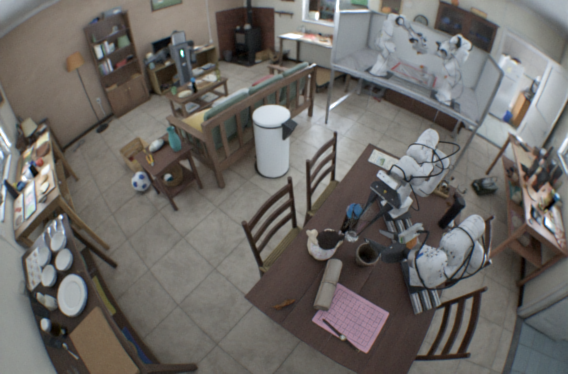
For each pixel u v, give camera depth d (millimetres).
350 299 947
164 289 1607
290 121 2022
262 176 2484
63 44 2023
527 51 2691
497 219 2035
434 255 507
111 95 3071
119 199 2215
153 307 1486
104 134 3105
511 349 985
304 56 4667
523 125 2389
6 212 868
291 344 1379
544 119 1735
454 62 1652
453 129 3186
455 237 526
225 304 1573
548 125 1615
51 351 503
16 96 1635
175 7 3373
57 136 2638
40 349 453
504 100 3471
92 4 2059
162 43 3435
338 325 865
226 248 1908
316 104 3549
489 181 2335
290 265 1073
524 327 1082
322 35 4083
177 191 2086
